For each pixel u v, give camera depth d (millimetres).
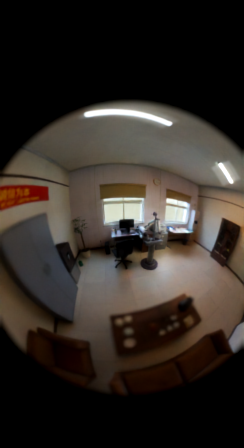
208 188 2027
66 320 857
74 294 1392
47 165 477
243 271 921
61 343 256
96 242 3138
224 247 1848
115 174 2026
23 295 324
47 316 616
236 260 1366
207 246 3030
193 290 1514
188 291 1526
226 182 756
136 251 3129
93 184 2050
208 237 2908
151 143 703
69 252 1632
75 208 2299
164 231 2969
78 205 2280
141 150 1043
